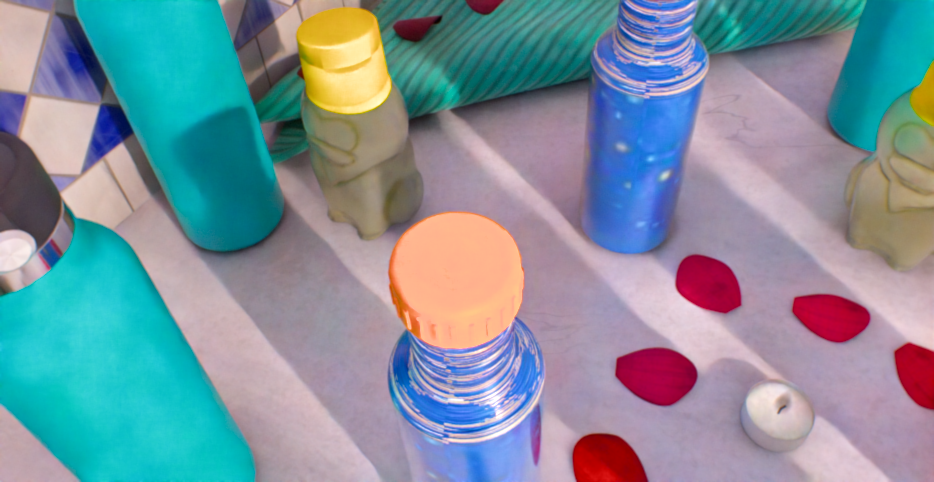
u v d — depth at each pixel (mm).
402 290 272
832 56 667
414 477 379
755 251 544
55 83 496
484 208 579
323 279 545
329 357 507
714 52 658
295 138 622
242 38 618
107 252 310
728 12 648
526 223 568
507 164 605
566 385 487
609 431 468
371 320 523
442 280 274
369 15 470
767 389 467
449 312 266
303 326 522
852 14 659
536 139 621
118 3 413
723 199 575
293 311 530
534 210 576
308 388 494
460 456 326
